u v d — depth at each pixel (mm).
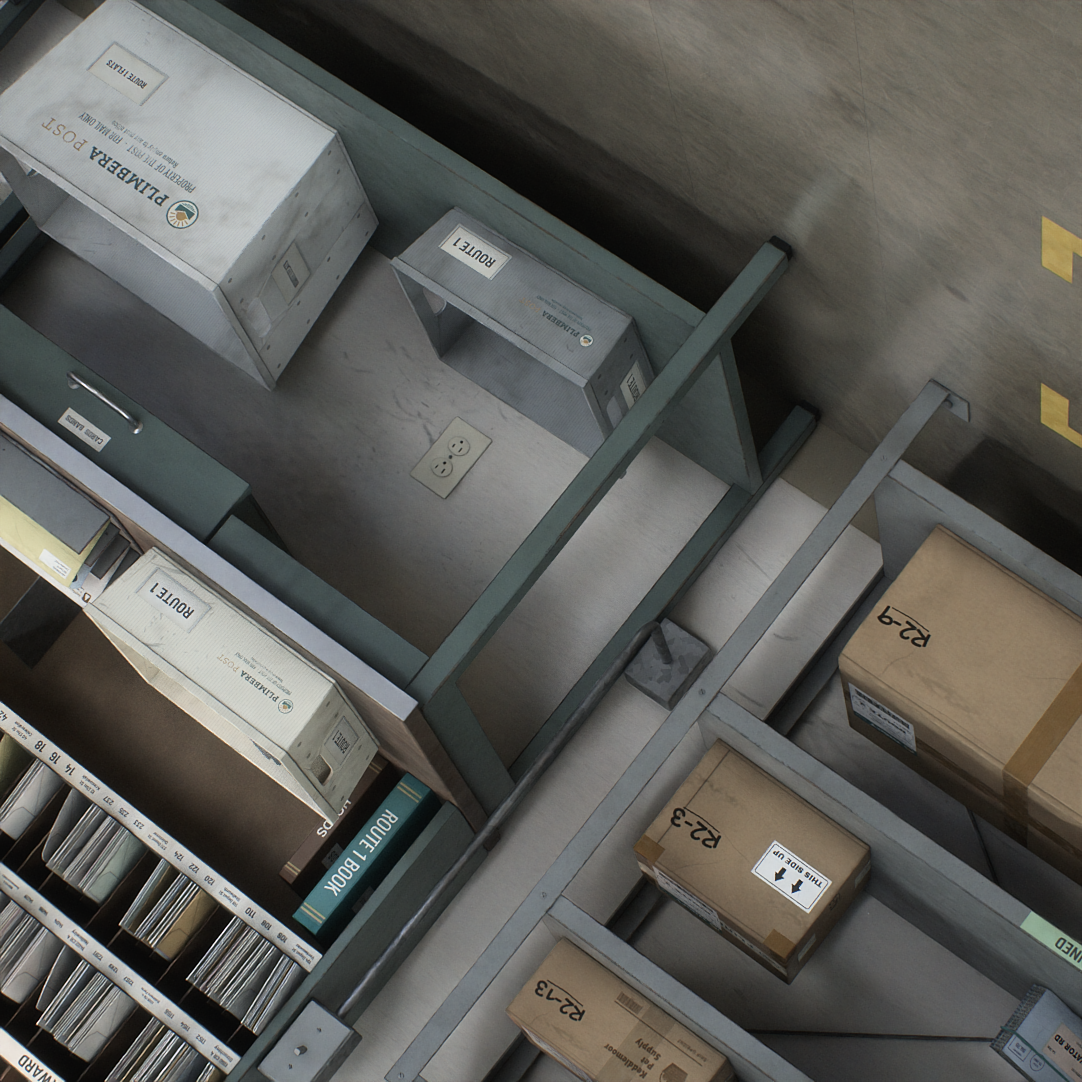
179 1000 3945
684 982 3934
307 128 3979
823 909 3617
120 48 4070
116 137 4007
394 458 4280
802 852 3642
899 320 3623
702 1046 3561
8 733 3958
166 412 4368
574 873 3563
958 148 3070
